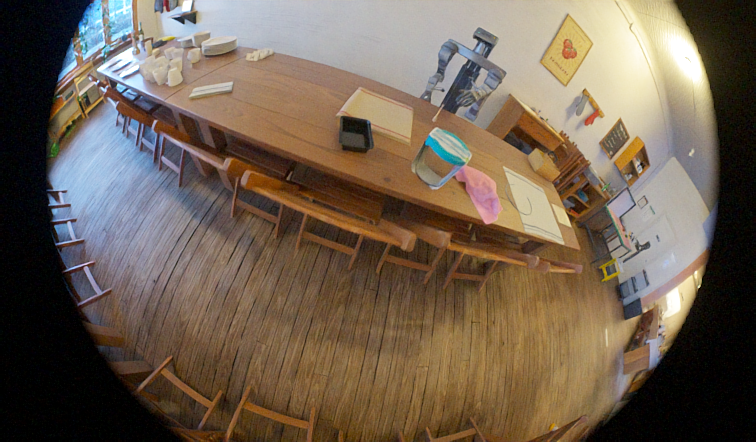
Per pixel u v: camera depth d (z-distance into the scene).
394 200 1.514
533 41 1.337
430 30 1.574
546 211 0.819
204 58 0.755
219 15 1.475
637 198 2.036
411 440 0.325
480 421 0.404
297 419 0.312
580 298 1.300
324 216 0.422
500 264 1.185
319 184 0.861
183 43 0.767
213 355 0.407
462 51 1.186
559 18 1.033
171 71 0.472
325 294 0.898
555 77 1.503
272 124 0.581
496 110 2.023
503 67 1.649
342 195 0.865
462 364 0.754
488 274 1.151
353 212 0.825
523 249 1.038
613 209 1.950
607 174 2.084
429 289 1.096
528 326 0.999
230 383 0.340
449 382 0.656
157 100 0.449
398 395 0.570
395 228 0.553
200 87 0.561
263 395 0.374
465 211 0.608
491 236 0.989
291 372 0.534
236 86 0.659
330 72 1.007
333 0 1.457
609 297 1.407
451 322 0.962
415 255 1.244
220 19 1.523
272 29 1.701
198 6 1.288
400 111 0.914
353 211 0.829
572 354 0.737
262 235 0.983
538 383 0.576
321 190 0.844
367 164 0.604
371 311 0.908
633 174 1.738
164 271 0.533
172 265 0.587
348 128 0.695
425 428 0.397
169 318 0.387
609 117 1.469
